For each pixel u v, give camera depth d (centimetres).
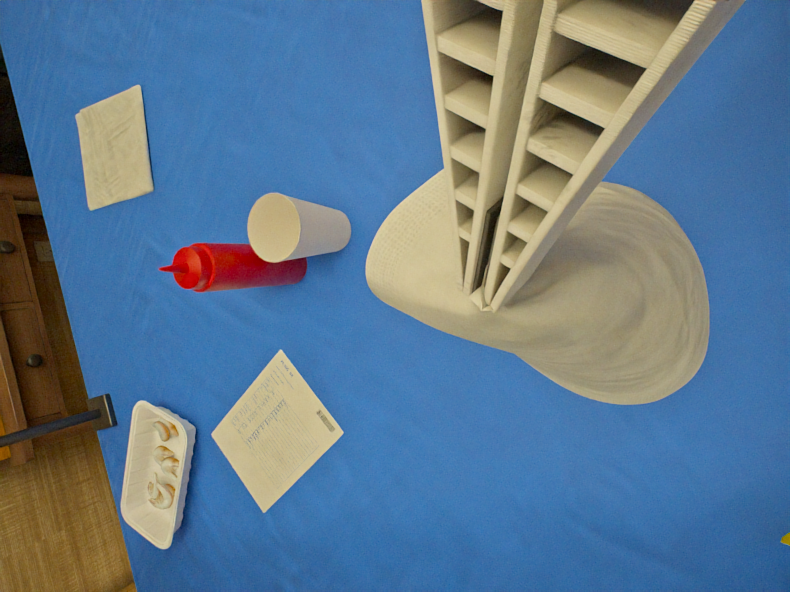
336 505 69.9
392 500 65.6
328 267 67.6
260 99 71.0
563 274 14.7
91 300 92.8
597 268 15.8
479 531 60.2
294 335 71.1
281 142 69.8
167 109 79.8
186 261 54.7
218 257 55.6
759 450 46.6
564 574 55.8
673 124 47.9
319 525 71.5
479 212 10.2
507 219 9.8
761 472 46.6
